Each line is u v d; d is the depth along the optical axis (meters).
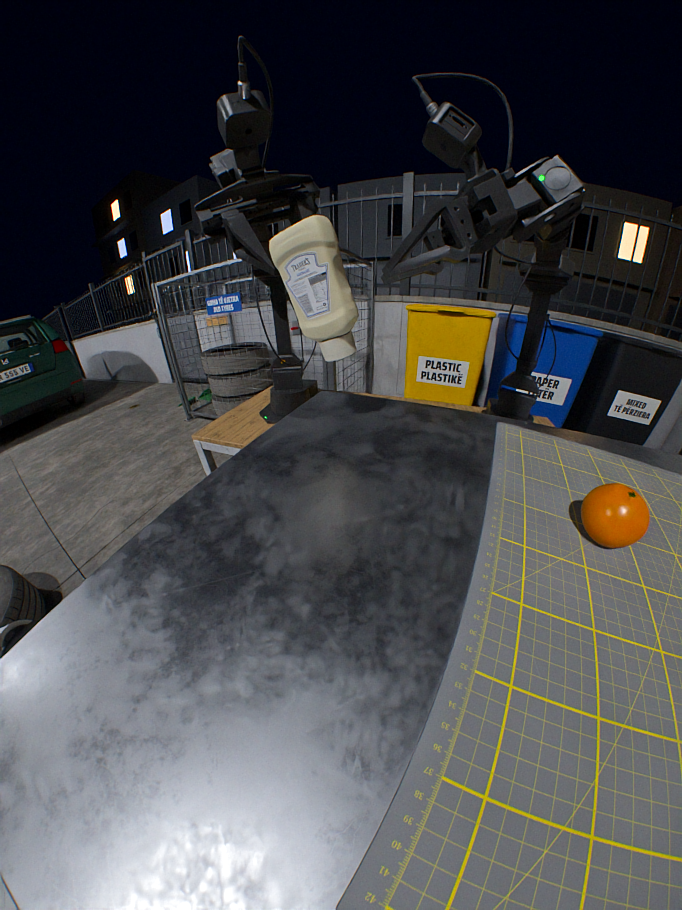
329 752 0.073
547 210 0.160
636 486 0.204
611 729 0.060
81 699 0.072
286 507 0.206
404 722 0.083
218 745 0.071
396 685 0.097
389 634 0.120
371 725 0.083
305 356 2.376
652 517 0.164
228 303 1.407
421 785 0.060
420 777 0.062
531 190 0.158
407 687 0.096
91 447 1.765
